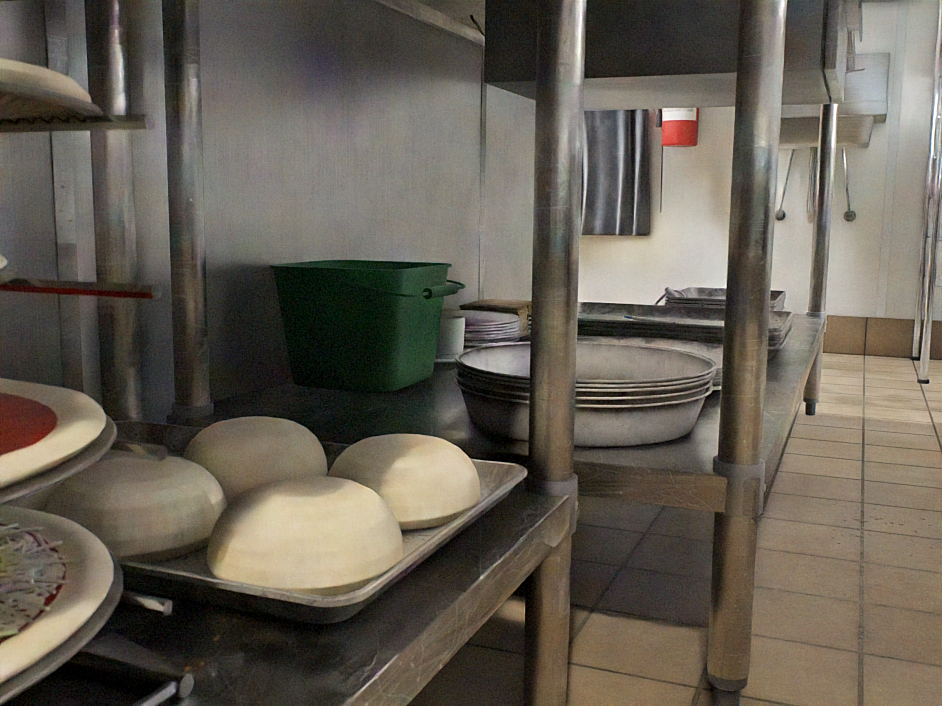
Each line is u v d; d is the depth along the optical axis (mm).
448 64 1932
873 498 1713
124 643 548
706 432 1099
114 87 977
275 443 801
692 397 1053
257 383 1386
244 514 618
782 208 3530
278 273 1318
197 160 1116
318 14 1472
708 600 1250
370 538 619
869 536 1508
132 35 1108
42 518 569
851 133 3086
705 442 1050
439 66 1892
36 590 468
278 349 1430
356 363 1303
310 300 1307
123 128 455
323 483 658
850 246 3461
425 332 1374
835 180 3451
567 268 821
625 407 1001
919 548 1457
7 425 477
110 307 1006
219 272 1287
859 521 1580
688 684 1025
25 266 988
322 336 1314
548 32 795
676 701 989
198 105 1111
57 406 517
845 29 1626
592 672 1050
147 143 1143
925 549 1452
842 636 1148
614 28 1478
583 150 3734
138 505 656
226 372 1316
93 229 1072
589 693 1004
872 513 1626
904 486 1792
